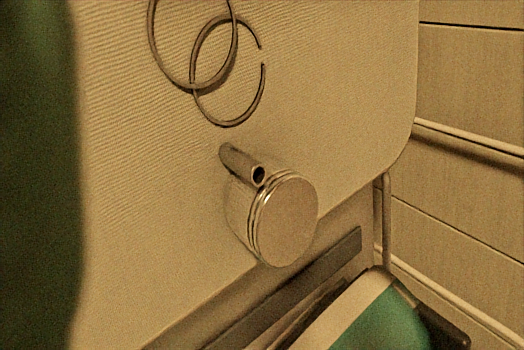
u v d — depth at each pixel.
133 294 0.204
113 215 0.186
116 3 0.163
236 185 0.213
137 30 0.171
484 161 0.391
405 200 0.502
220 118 0.207
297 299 0.307
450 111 0.406
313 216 0.216
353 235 0.329
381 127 0.290
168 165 0.196
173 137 0.194
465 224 0.435
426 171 0.458
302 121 0.242
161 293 0.214
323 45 0.236
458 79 0.387
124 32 0.168
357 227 0.332
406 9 0.272
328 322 0.303
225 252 0.233
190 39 0.186
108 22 0.163
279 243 0.205
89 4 0.157
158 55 0.179
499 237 0.404
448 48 0.385
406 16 0.274
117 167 0.181
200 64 0.192
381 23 0.261
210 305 0.261
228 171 0.219
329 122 0.256
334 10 0.234
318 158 0.259
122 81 0.173
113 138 0.177
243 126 0.217
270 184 0.198
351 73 0.256
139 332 0.212
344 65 0.250
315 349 0.291
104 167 0.178
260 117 0.222
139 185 0.190
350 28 0.245
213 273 0.232
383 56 0.270
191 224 0.214
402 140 0.310
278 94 0.225
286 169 0.207
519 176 0.366
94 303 0.192
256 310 0.283
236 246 0.237
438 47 0.394
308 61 0.232
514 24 0.328
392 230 0.542
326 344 0.292
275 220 0.199
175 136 0.195
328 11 0.231
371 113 0.279
